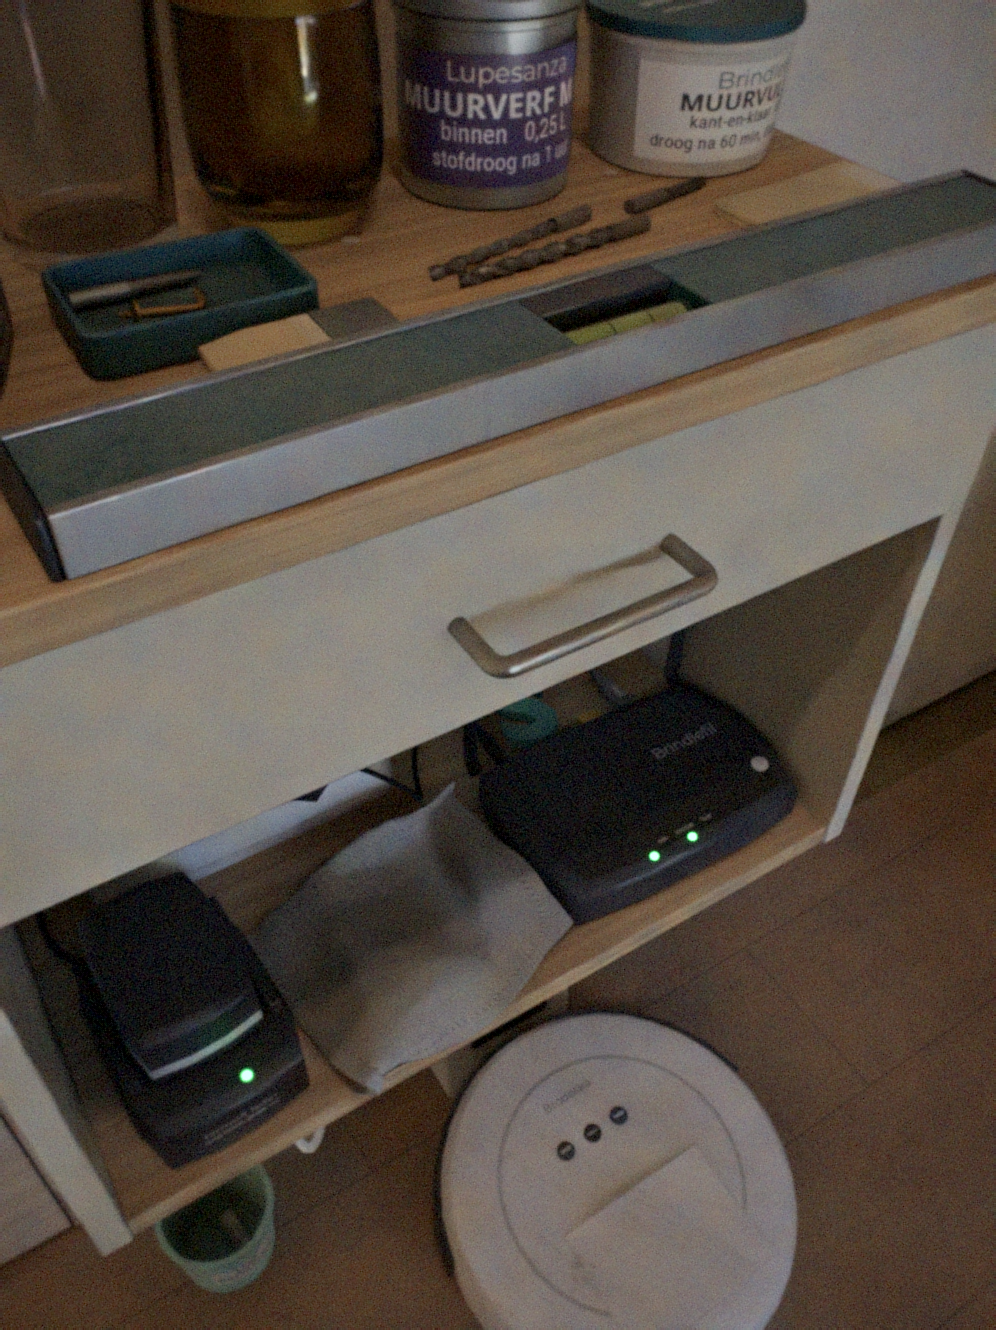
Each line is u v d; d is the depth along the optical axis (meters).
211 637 0.337
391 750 0.418
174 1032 0.526
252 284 0.421
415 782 0.737
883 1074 1.150
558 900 0.658
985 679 1.576
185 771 0.366
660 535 0.428
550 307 0.373
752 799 0.695
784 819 0.727
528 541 0.389
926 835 1.376
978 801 1.417
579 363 0.351
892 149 0.835
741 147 0.508
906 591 0.588
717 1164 1.001
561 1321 0.911
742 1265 0.943
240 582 0.323
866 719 0.652
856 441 0.461
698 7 0.492
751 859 0.703
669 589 0.406
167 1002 0.536
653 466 0.401
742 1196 0.984
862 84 0.780
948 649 1.451
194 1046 0.537
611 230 0.456
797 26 0.483
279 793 0.398
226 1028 0.545
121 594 0.303
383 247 0.454
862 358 0.419
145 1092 0.546
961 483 0.539
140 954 0.555
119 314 0.385
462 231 0.467
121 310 0.386
